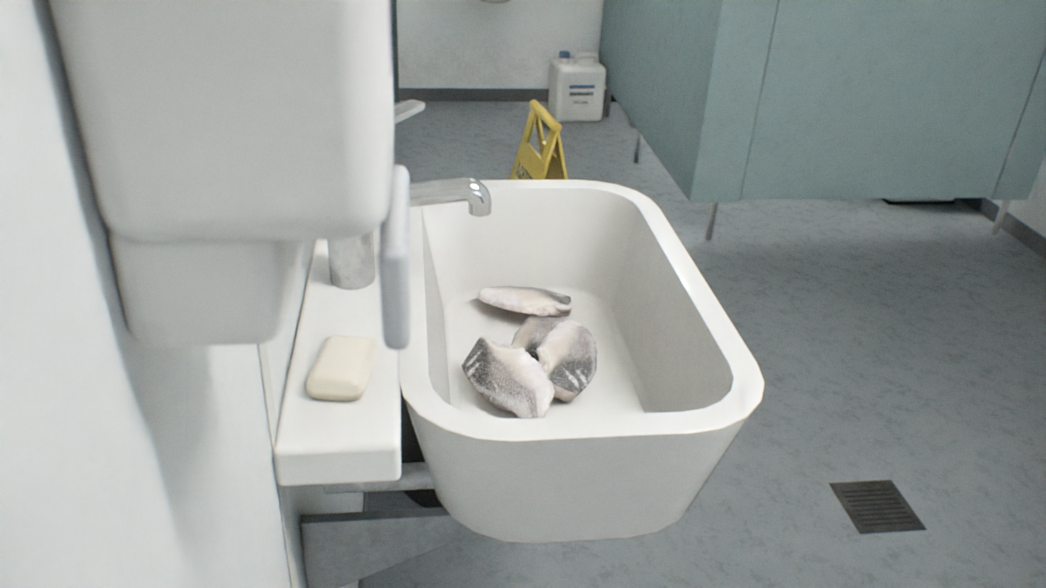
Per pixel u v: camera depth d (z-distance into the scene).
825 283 2.657
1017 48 2.658
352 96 0.272
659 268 0.947
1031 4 2.589
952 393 2.169
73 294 0.272
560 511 0.721
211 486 0.447
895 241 2.949
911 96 2.699
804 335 2.382
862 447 1.965
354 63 0.267
